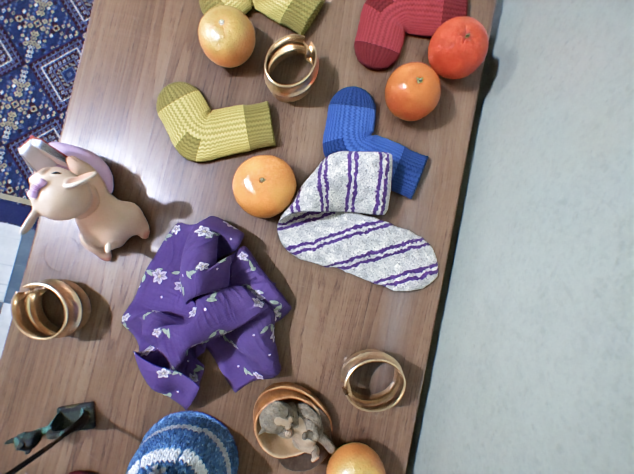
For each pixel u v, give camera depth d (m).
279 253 0.386
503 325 0.281
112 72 0.397
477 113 0.428
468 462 0.290
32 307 0.368
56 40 1.283
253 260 0.356
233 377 0.377
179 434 0.335
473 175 0.401
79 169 0.332
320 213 0.380
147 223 0.380
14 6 1.290
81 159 0.348
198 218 0.388
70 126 0.393
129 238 0.386
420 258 0.376
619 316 0.183
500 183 0.335
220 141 0.379
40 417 0.376
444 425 0.343
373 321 0.382
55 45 1.282
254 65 0.397
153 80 0.396
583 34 0.262
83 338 0.380
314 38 0.399
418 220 0.387
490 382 0.282
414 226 0.387
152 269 0.383
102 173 0.362
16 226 1.250
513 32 0.378
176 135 0.381
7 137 1.264
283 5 0.387
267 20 0.400
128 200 0.389
